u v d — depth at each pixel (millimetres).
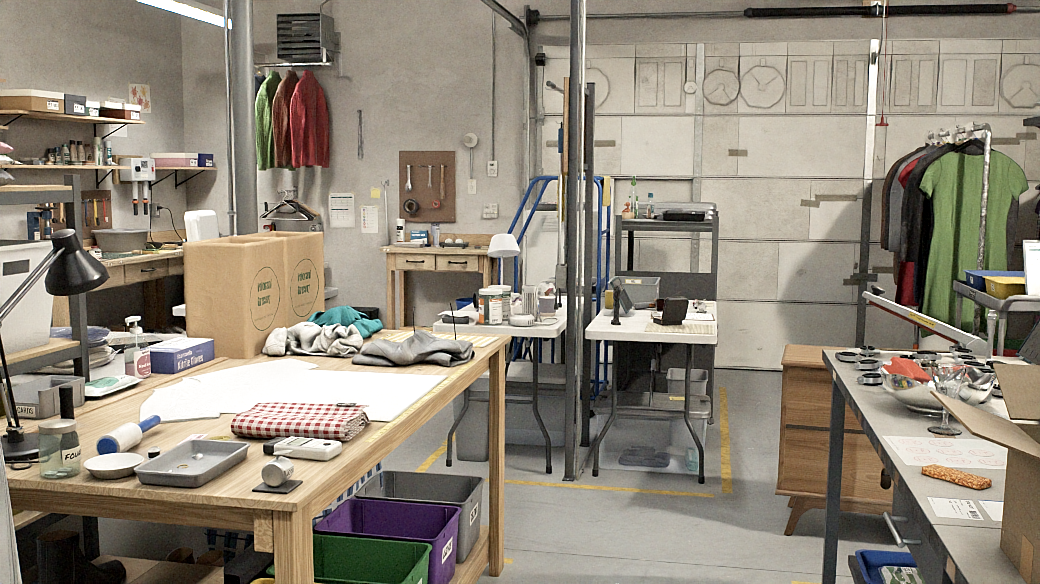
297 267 3337
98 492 1753
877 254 6904
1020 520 1344
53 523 2545
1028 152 6617
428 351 2892
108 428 2146
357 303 7778
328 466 1885
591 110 4946
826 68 6810
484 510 4157
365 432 2136
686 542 3807
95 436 2080
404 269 7242
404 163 7530
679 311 4535
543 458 4929
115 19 6924
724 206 7068
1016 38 6545
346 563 2833
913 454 1921
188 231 6437
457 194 7504
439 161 7473
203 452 1950
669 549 3735
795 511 3854
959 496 1668
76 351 2620
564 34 7192
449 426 5540
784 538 3853
